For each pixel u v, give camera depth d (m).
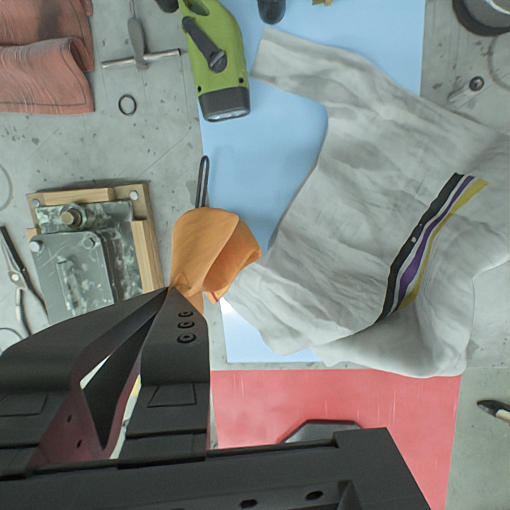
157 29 0.256
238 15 0.247
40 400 0.061
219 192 0.286
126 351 0.106
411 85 0.248
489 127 0.251
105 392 0.092
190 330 0.081
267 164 0.275
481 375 1.273
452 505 1.468
